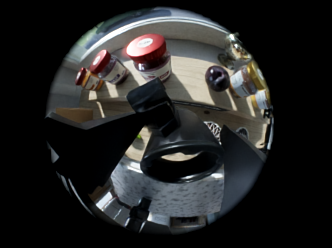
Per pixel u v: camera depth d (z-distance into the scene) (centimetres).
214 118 20.2
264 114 7.7
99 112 29.6
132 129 5.7
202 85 14.2
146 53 6.6
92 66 8.9
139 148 26.1
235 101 12.4
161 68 9.8
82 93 34.1
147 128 24.9
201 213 18.5
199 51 16.8
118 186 26.9
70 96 53.6
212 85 11.1
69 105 55.1
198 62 13.7
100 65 8.8
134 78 17.4
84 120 26.1
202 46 16.1
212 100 14.0
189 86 14.9
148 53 6.6
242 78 6.5
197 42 16.2
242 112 12.0
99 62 8.4
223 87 9.8
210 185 17.7
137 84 17.3
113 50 22.8
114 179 26.7
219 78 9.3
